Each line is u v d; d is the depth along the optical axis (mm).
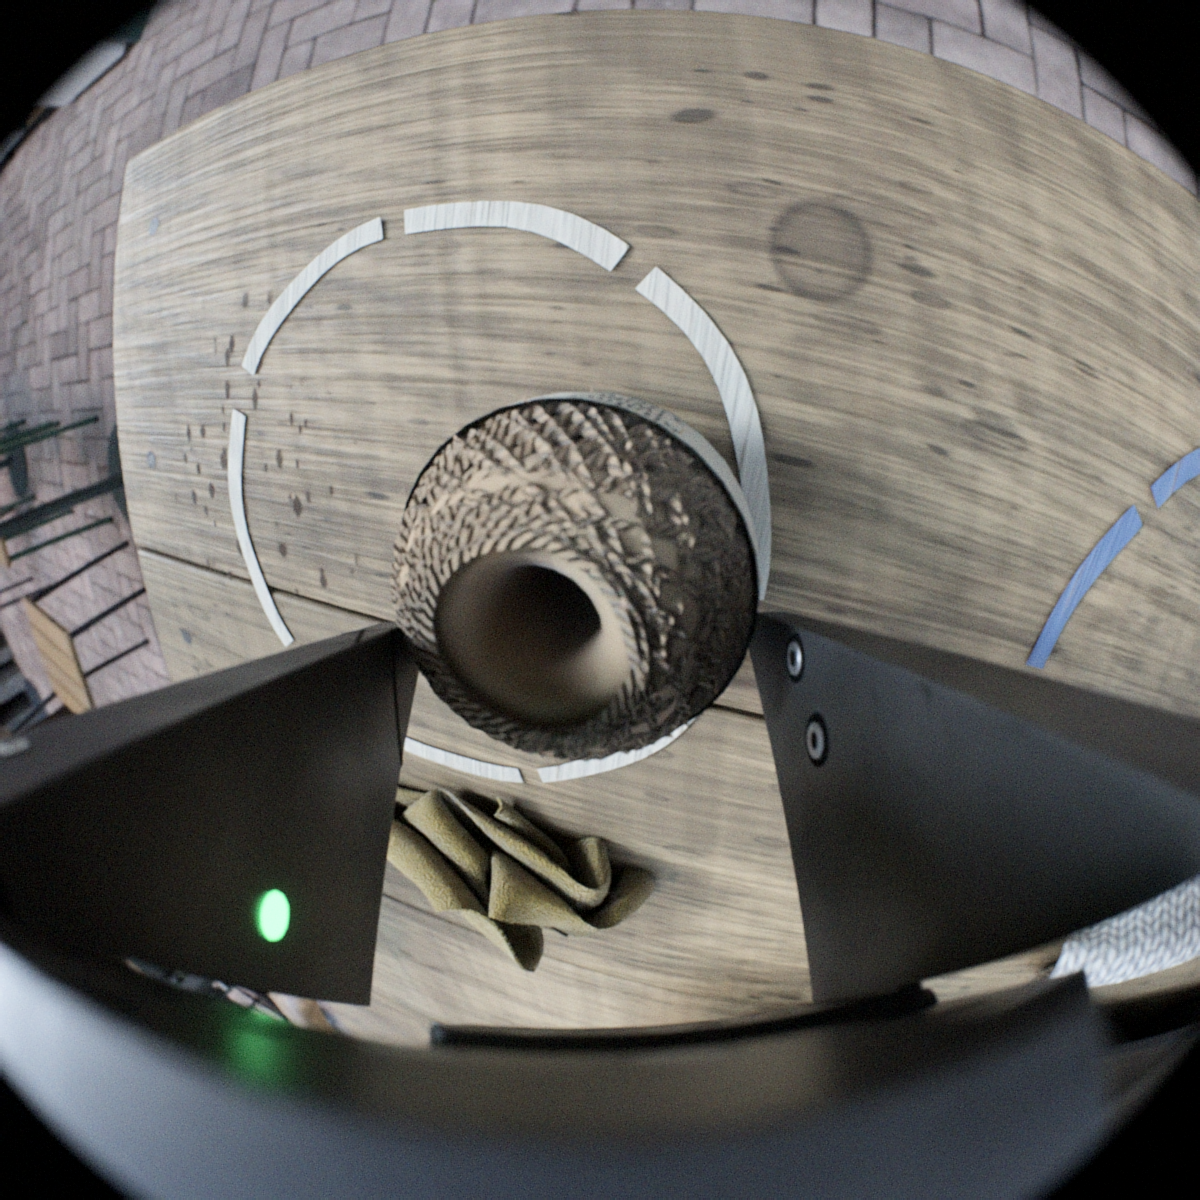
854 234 91
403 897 250
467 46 87
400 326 127
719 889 183
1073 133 57
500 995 278
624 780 171
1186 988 145
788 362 108
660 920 200
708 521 81
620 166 97
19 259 1107
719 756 157
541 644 101
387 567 161
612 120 92
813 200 90
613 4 544
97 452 1339
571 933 180
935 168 77
